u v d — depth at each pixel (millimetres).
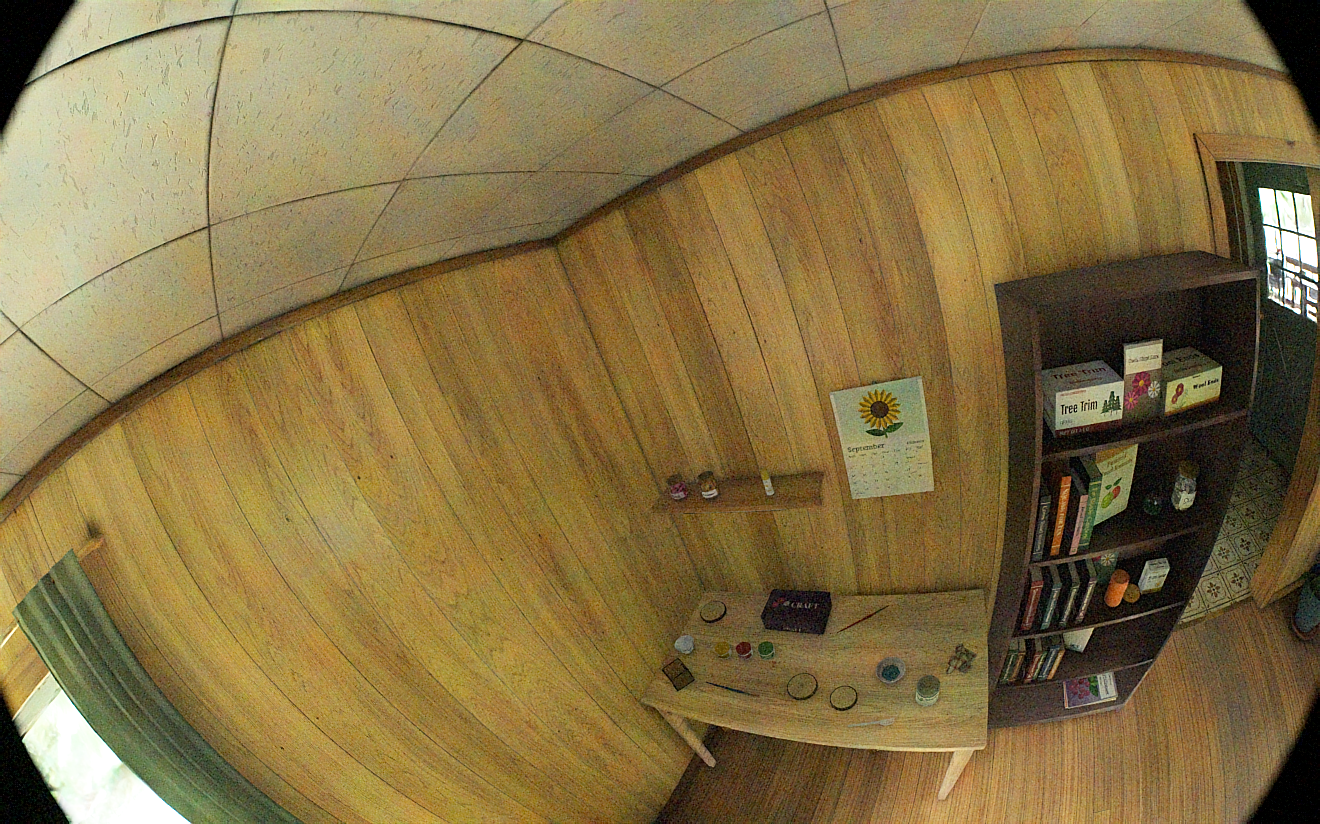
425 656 791
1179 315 451
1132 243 504
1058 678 796
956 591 1159
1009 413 865
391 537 801
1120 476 623
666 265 1225
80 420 193
